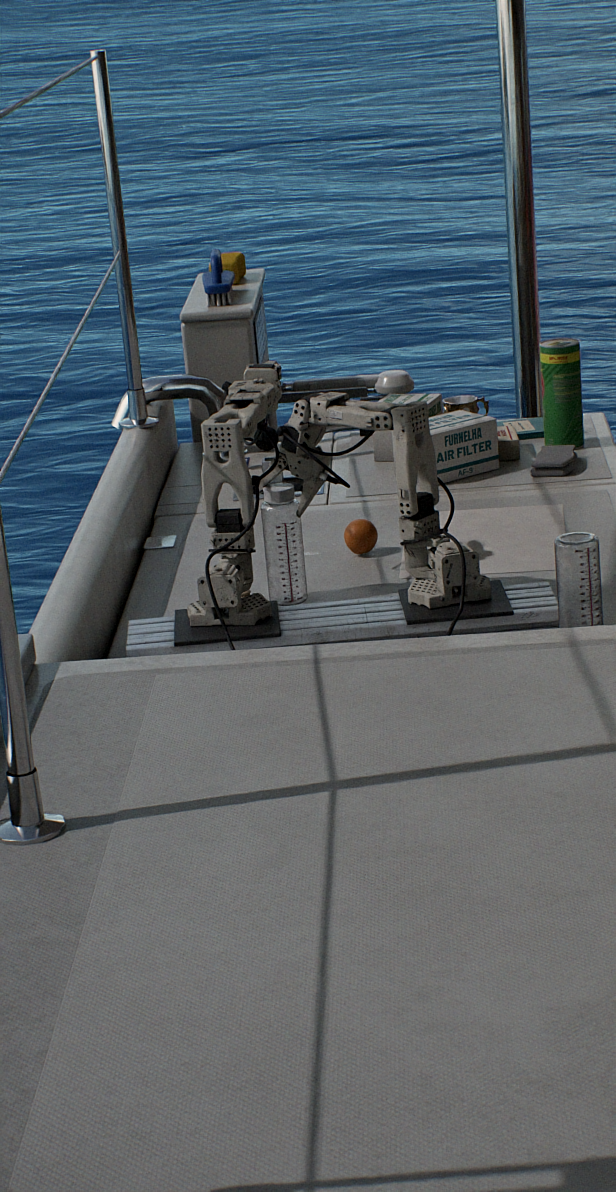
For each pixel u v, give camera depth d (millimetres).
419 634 2933
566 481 3664
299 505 3119
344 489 3732
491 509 3537
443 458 3694
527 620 2926
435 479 2997
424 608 2953
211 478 2975
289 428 3050
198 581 2929
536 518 3469
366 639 2932
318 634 2920
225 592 2926
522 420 4022
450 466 3706
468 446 3717
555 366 3798
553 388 3812
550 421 3834
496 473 3741
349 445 4010
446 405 3920
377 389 4314
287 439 3050
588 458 3782
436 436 3677
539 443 3904
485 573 3227
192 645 2917
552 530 3402
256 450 4032
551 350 3792
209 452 2964
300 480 3827
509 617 2924
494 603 2948
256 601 2982
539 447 3879
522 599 2974
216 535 2995
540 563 3251
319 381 4325
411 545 3001
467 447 3717
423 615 2926
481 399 3945
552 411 3826
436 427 3712
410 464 2951
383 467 3839
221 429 2952
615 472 3691
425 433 2970
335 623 2943
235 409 3044
